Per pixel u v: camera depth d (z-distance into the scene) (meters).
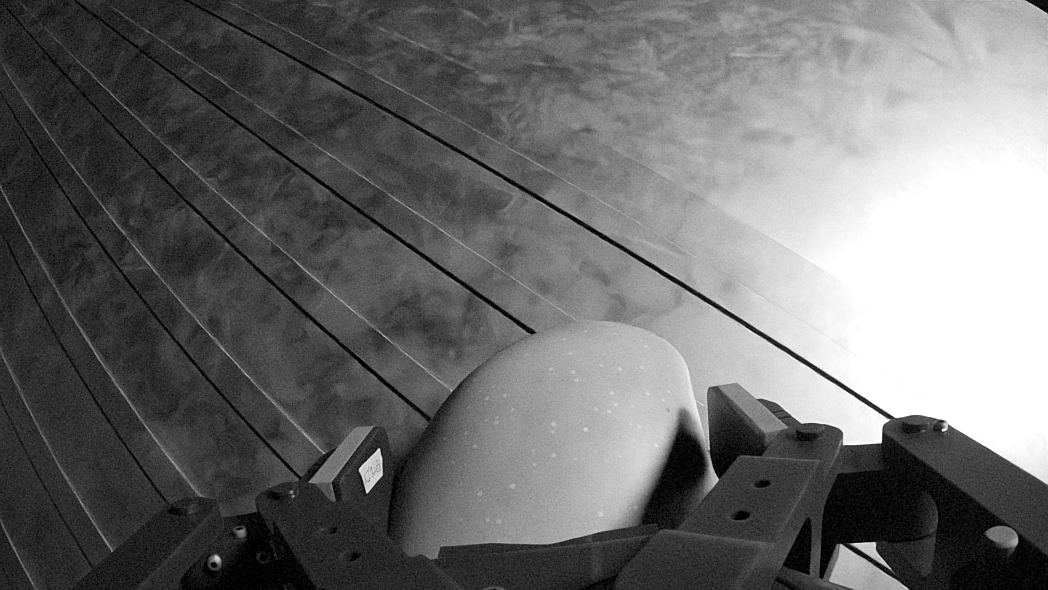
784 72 0.286
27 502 0.205
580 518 0.123
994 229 0.230
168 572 0.080
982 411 0.186
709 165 0.249
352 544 0.075
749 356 0.208
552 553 0.080
